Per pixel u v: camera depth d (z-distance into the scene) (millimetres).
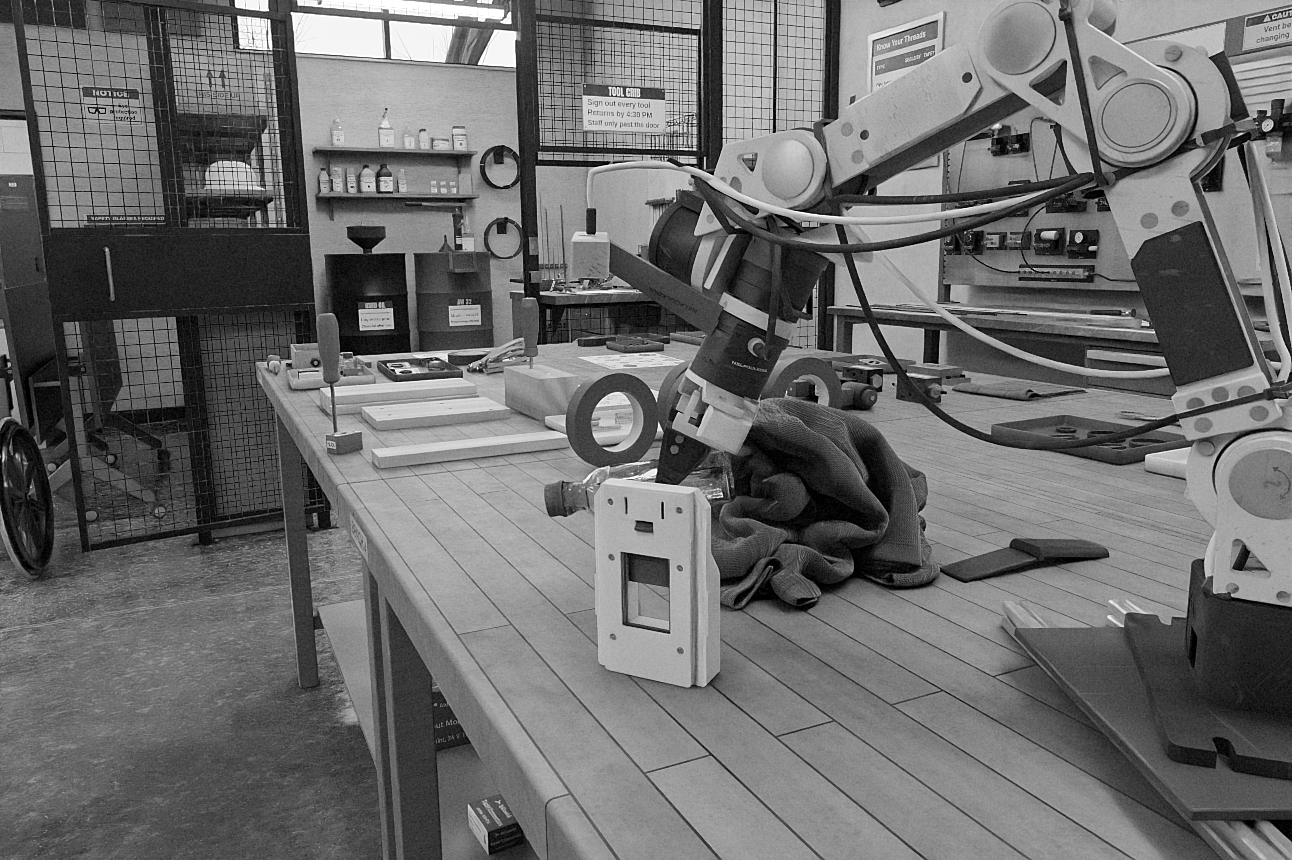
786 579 733
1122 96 481
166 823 1981
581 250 604
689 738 539
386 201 7271
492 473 1191
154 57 3447
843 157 584
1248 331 489
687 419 633
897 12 4425
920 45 4300
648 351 2566
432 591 780
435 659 700
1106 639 600
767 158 601
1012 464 1192
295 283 3835
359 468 1232
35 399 4172
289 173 3814
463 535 933
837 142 585
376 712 1263
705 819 462
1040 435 1275
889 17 4476
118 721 2421
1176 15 3210
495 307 7774
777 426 777
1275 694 482
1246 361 475
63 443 5241
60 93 6267
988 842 441
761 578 736
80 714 2461
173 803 2053
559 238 7919
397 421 1503
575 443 1166
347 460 1281
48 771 2190
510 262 7770
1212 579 497
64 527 4178
